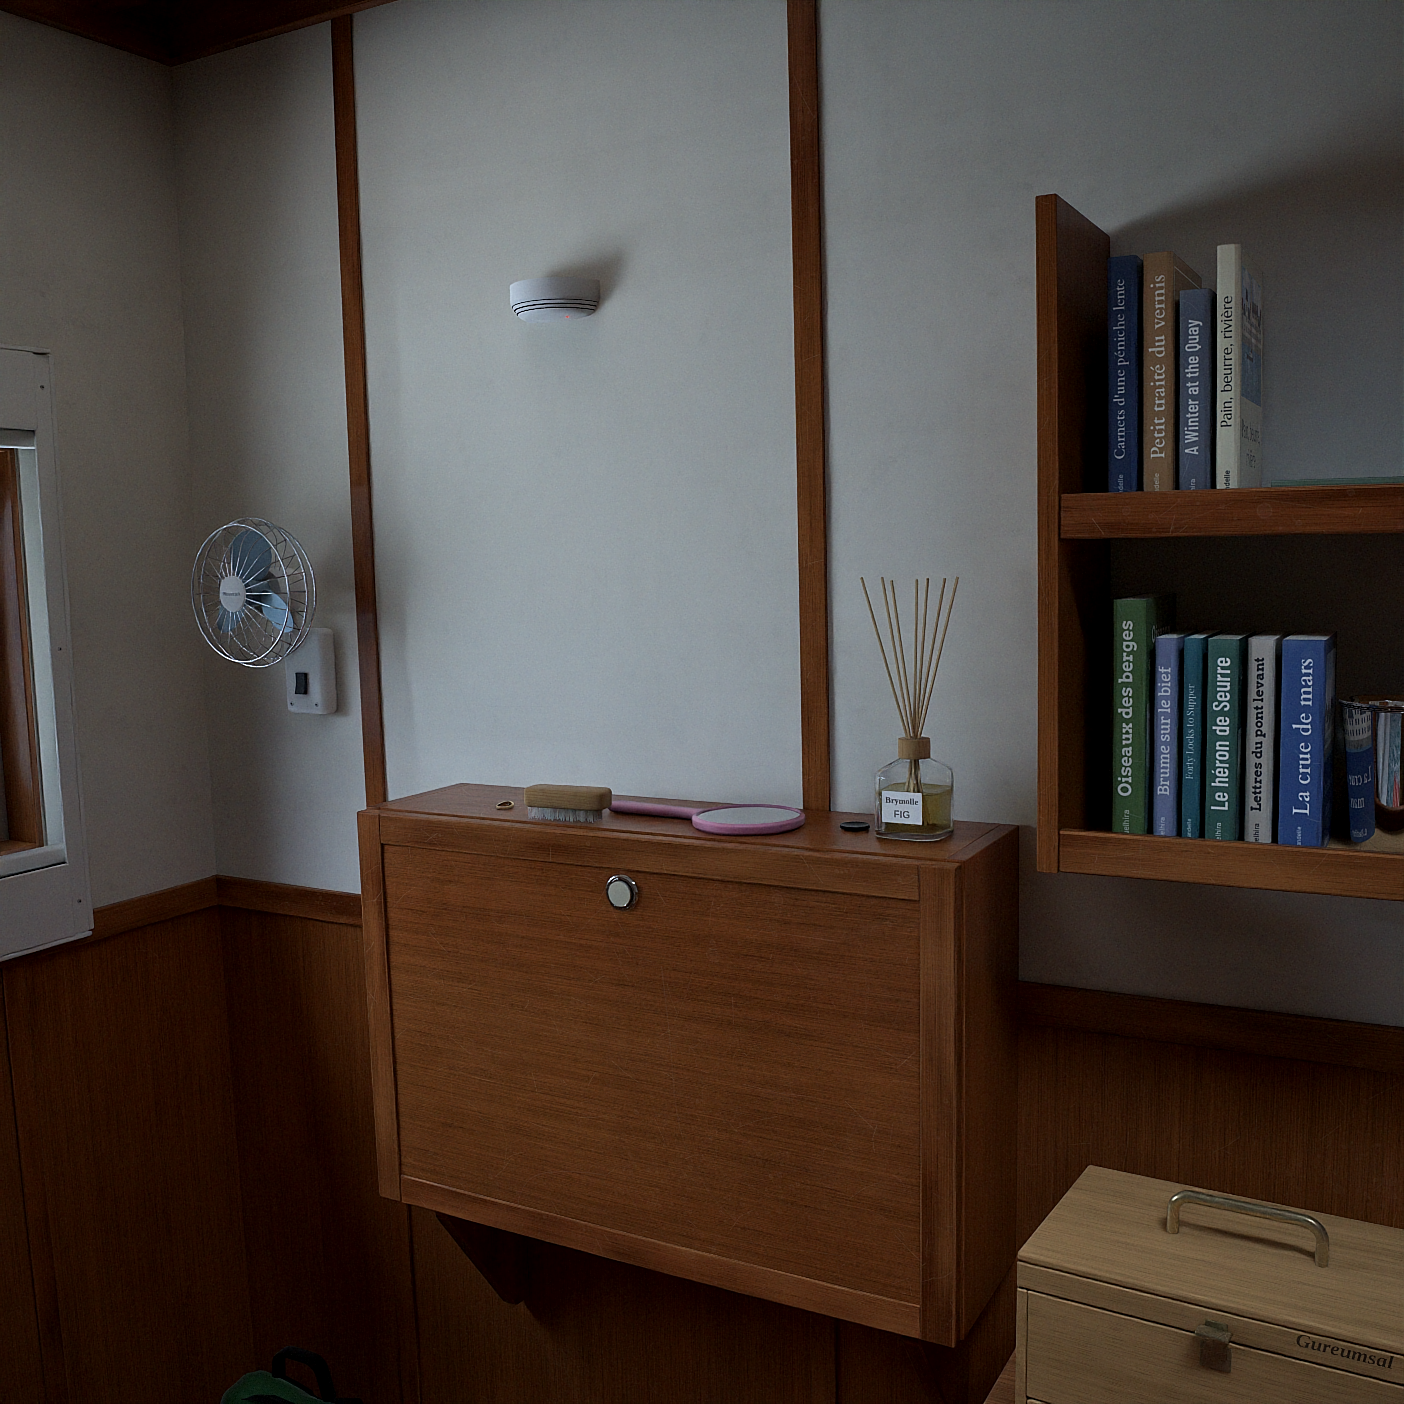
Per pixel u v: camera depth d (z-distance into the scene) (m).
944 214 1.353
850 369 1.418
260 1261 2.009
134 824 1.834
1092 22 1.264
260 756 1.891
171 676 1.880
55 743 1.720
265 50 1.753
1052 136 1.294
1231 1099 1.311
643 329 1.530
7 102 1.630
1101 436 1.266
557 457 1.603
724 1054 1.359
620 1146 1.433
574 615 1.615
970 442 1.366
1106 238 1.265
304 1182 1.943
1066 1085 1.389
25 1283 1.702
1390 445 1.185
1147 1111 1.351
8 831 1.732
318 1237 1.943
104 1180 1.804
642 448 1.547
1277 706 1.138
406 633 1.741
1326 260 1.193
